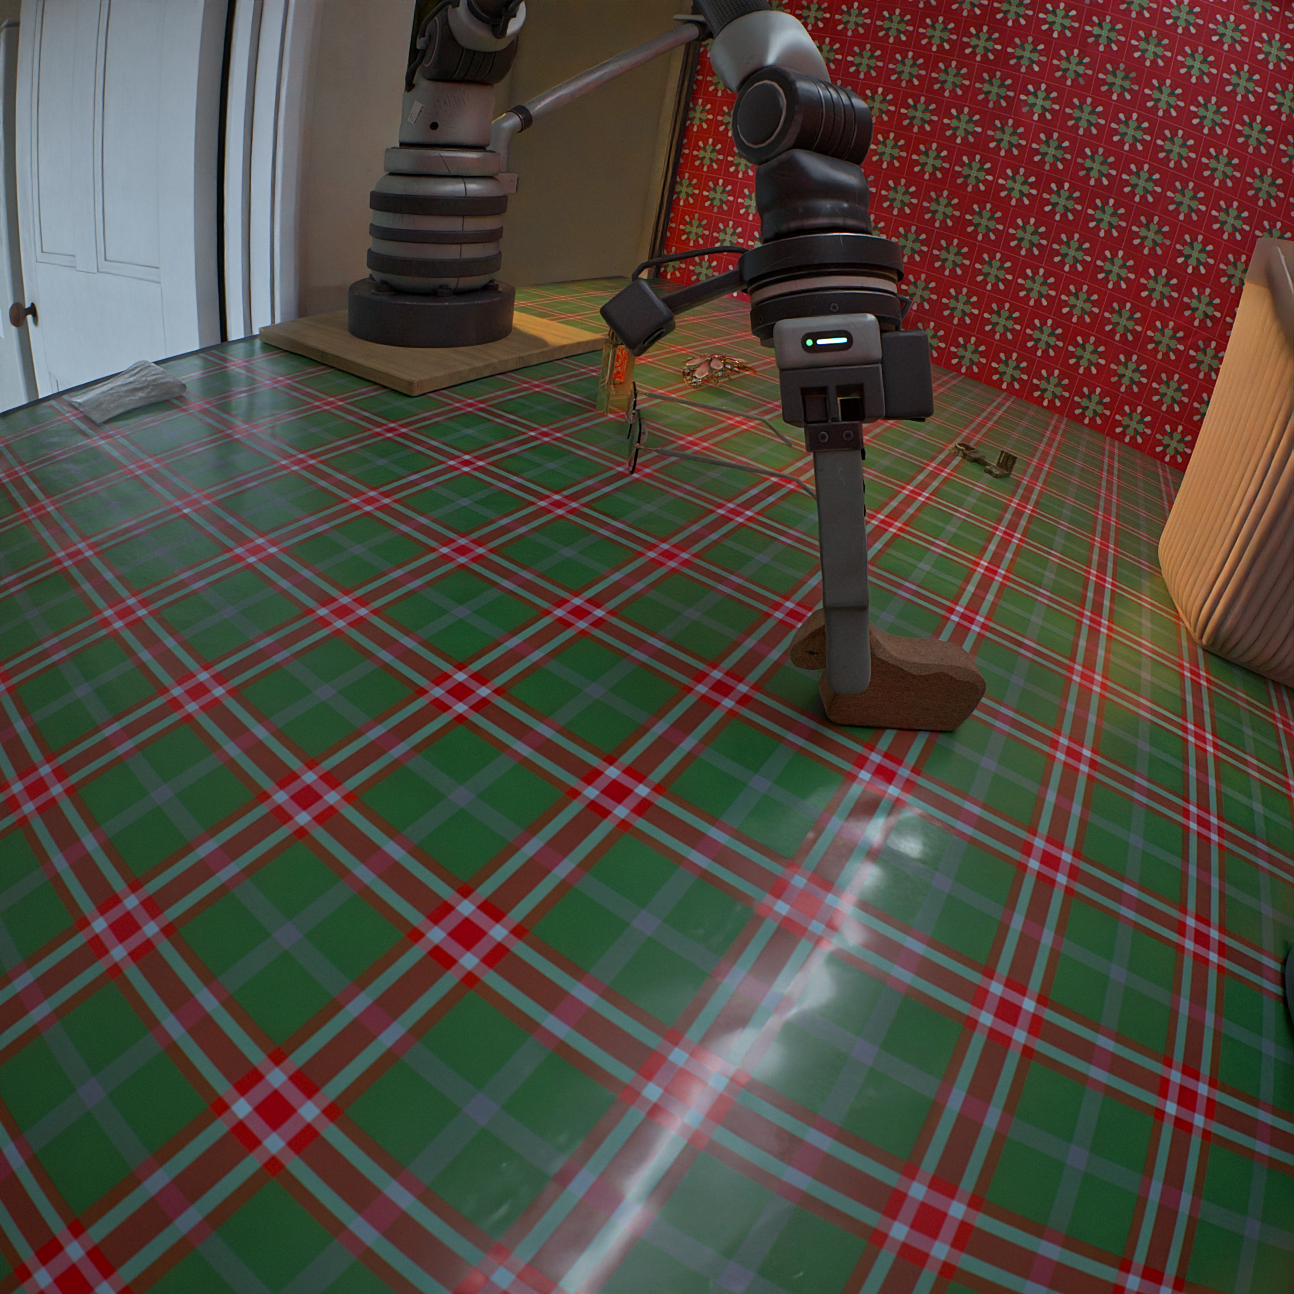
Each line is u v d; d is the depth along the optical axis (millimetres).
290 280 730
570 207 1814
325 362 633
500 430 556
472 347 677
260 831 239
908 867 279
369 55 656
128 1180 133
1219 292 781
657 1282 148
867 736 339
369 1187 155
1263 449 399
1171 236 785
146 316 825
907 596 452
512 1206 160
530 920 235
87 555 346
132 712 267
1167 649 467
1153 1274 147
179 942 197
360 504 434
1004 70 793
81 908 194
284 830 242
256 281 736
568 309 932
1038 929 260
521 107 683
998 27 762
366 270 835
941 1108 198
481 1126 177
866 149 269
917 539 523
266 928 210
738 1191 172
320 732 283
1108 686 412
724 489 531
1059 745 357
